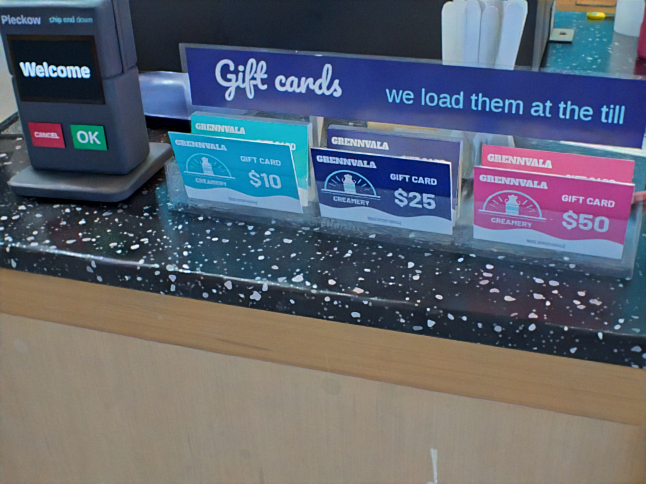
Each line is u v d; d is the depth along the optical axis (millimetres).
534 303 405
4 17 503
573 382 433
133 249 471
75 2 488
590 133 431
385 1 681
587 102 424
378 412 516
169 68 781
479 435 498
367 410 518
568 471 490
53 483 678
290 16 715
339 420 531
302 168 497
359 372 479
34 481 687
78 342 576
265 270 444
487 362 445
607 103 420
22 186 538
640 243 458
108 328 530
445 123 460
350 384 512
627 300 404
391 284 426
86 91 514
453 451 512
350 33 705
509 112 442
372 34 699
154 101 724
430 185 444
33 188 536
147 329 519
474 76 440
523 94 435
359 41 706
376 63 458
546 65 803
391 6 682
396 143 469
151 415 590
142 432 604
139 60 788
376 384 505
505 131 449
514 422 485
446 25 508
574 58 825
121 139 529
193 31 753
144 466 624
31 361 605
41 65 512
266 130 497
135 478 636
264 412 550
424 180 443
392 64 454
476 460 510
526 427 484
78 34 496
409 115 466
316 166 465
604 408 435
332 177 467
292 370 522
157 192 545
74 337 575
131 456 623
